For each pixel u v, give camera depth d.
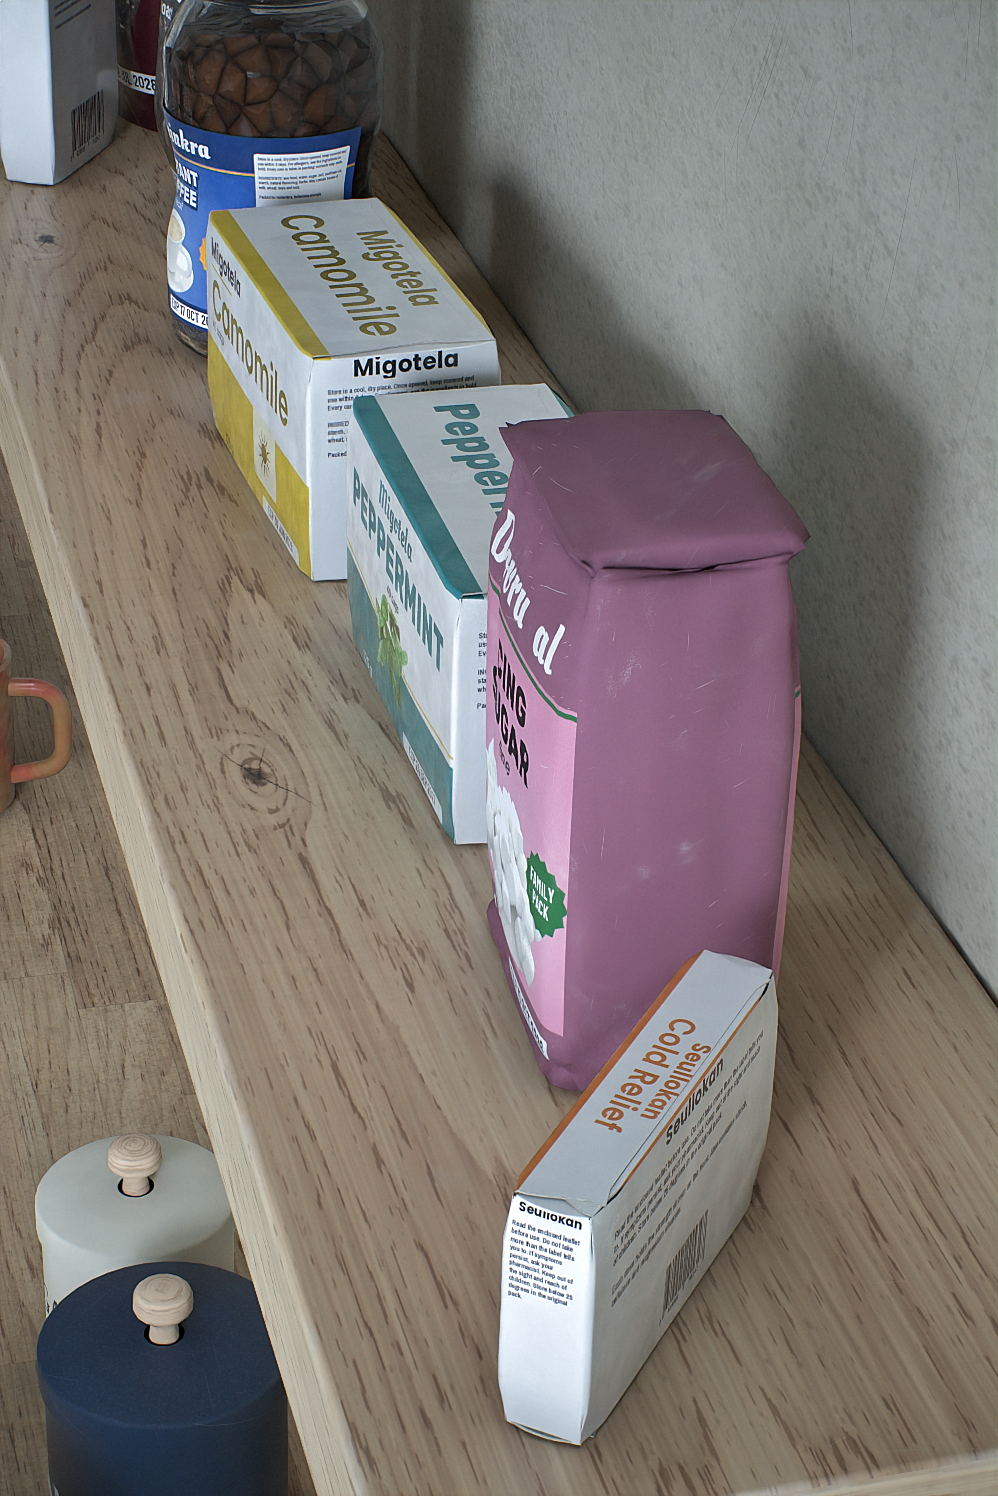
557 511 0.710
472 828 0.857
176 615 0.976
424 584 0.854
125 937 1.717
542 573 0.723
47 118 1.297
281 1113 0.752
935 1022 0.792
